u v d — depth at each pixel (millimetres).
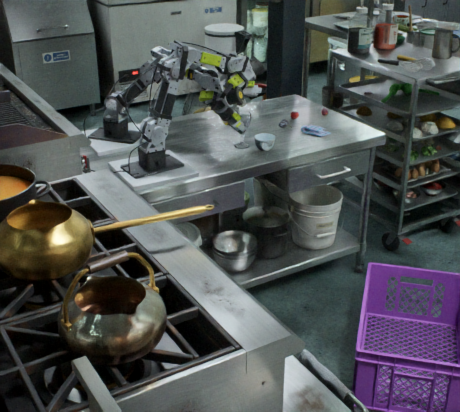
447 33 3266
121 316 1196
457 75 3146
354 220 3775
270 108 3291
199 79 2615
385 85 3606
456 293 2843
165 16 5332
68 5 4960
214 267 1524
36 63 4910
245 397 1310
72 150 2395
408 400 2417
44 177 2380
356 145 2913
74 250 1455
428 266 3345
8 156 2285
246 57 2593
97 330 1184
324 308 3032
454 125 3360
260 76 6307
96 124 5160
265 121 3126
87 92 5191
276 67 3590
